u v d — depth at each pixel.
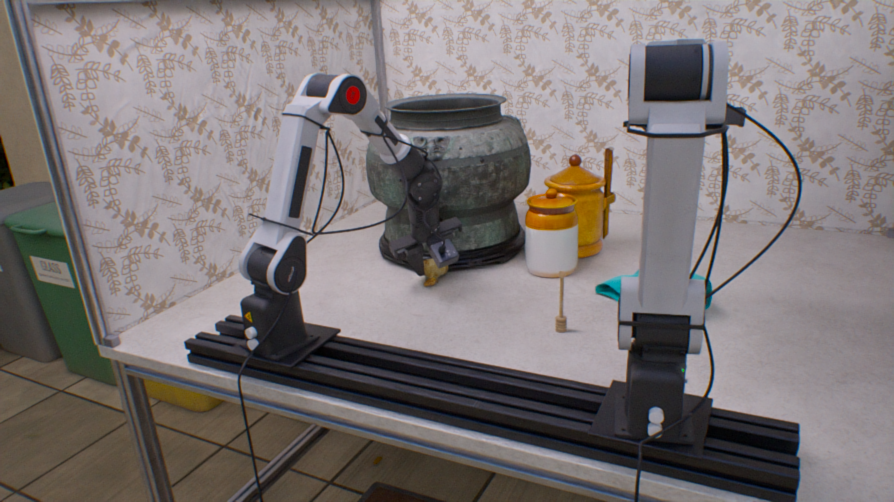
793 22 1.424
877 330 1.082
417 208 1.221
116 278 1.191
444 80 1.821
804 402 0.904
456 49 1.775
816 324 1.112
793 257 1.394
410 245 1.284
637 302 0.745
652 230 0.687
